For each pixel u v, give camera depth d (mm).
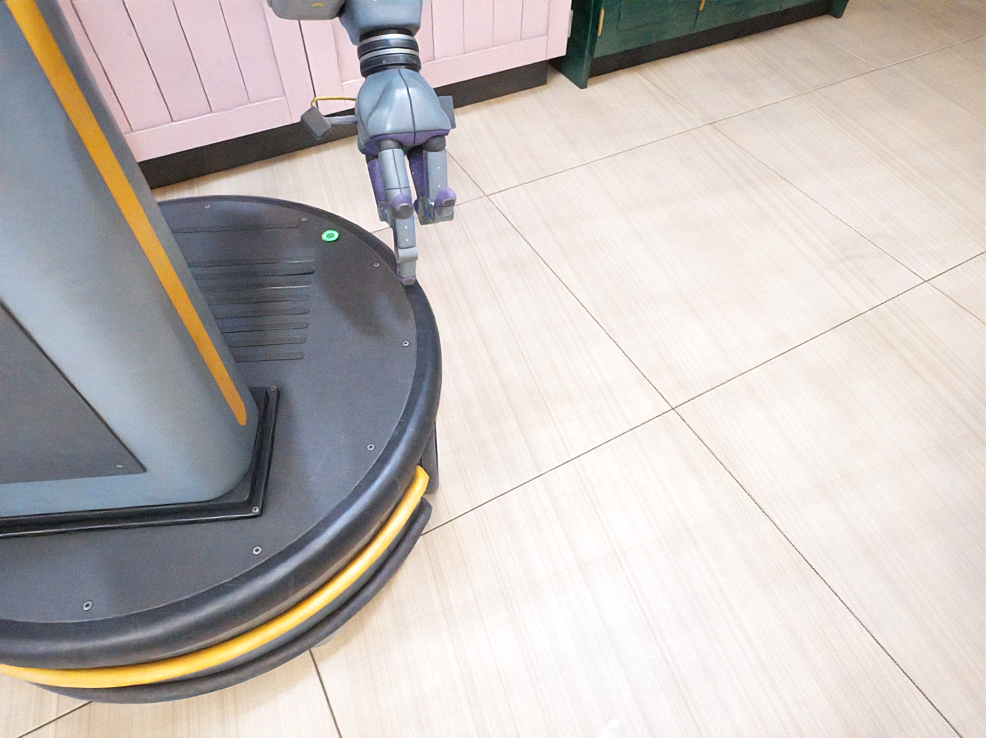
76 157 318
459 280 1118
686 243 1197
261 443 589
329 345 677
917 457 911
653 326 1061
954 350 1043
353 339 683
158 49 1041
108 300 362
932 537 834
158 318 401
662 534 827
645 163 1360
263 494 559
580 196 1282
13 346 366
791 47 1725
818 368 1011
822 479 885
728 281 1134
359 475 580
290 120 1233
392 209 576
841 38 1767
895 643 748
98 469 479
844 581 794
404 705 695
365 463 588
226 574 520
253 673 620
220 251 766
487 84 1477
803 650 741
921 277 1156
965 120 1505
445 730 680
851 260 1179
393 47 576
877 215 1267
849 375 1004
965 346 1049
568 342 1033
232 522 548
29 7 288
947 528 843
